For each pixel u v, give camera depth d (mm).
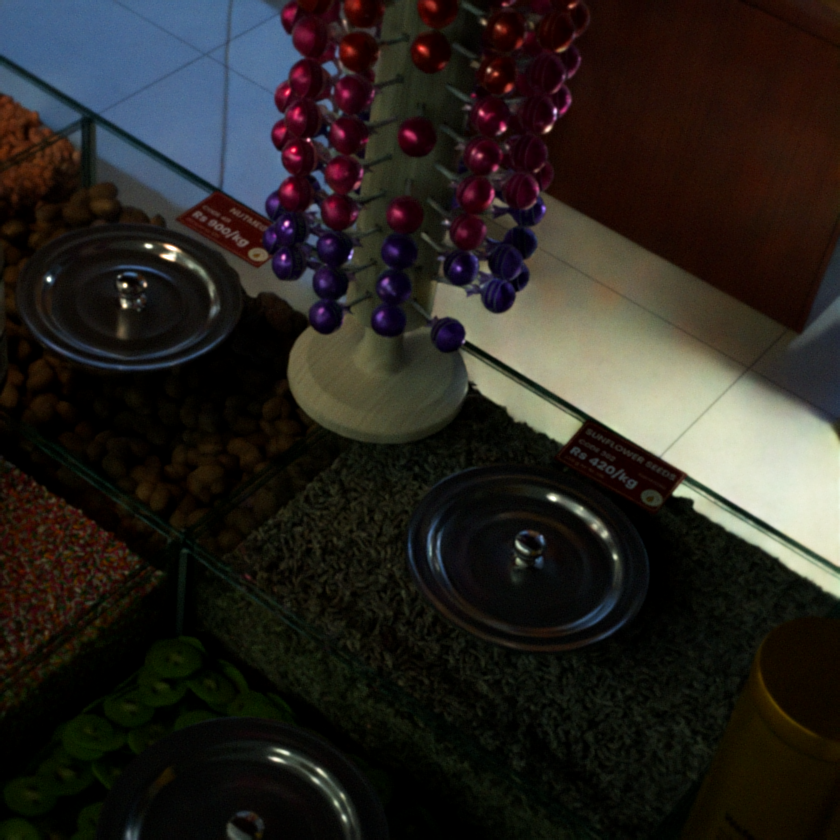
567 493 1384
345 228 1228
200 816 1148
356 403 1398
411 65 1197
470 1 1167
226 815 1150
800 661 945
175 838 1134
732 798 984
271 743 1184
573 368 2845
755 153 2836
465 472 1384
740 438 2779
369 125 1201
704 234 2985
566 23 1144
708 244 2991
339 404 1397
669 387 2842
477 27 1191
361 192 1306
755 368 2902
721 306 3005
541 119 1190
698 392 2843
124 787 1145
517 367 2829
